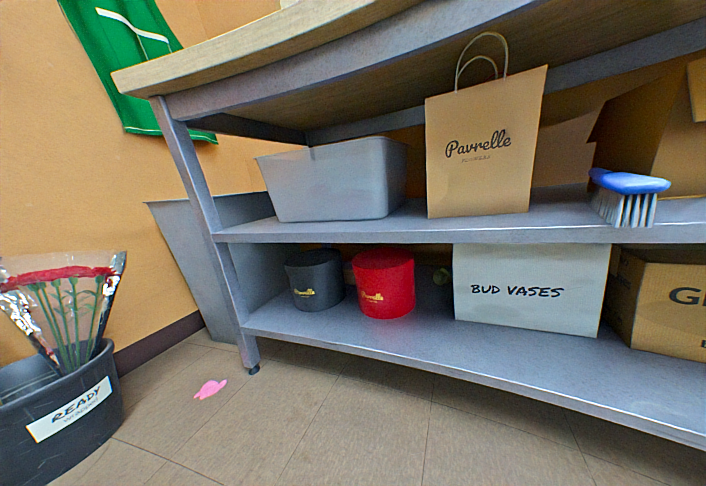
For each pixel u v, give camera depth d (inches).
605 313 25.17
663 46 27.01
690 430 16.30
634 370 19.99
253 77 20.09
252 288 40.08
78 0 34.61
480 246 23.85
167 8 43.88
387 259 29.23
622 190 13.16
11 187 30.40
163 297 41.50
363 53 16.50
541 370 20.20
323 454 23.33
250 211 39.01
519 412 25.14
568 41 23.75
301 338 27.60
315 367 33.30
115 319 36.90
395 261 28.25
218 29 47.65
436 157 20.46
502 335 24.24
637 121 19.39
